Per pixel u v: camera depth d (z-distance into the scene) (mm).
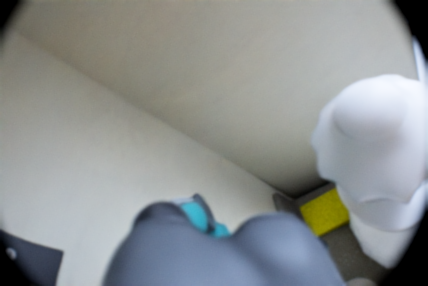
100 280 119
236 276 50
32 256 95
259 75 223
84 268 116
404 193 71
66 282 104
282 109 261
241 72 219
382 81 75
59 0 153
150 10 169
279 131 291
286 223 61
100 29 176
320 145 104
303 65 217
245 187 324
